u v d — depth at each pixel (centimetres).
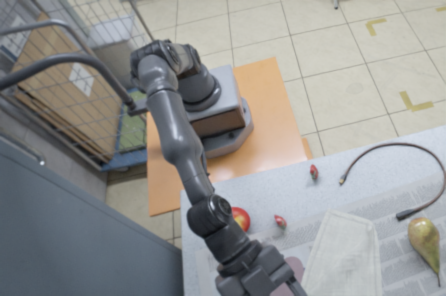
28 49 134.3
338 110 204.0
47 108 138.4
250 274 42.4
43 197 44.7
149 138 112.2
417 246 67.0
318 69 223.9
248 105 114.9
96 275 51.2
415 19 248.0
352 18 251.9
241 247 44.4
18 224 39.8
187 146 47.9
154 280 68.7
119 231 61.1
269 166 103.9
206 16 264.6
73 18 184.0
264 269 44.6
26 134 132.5
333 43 237.4
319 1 266.2
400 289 66.4
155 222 168.6
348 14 254.9
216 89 96.7
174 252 83.2
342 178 80.7
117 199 177.0
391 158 84.2
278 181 82.3
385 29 243.0
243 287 43.1
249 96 120.3
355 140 191.4
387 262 69.7
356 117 200.3
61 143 152.6
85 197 54.3
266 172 83.9
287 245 73.1
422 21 246.3
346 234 73.7
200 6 273.1
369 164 83.6
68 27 104.7
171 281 76.2
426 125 194.4
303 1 267.4
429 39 235.0
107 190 180.4
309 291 66.0
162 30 258.6
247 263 43.4
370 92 210.5
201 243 74.1
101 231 55.7
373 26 245.5
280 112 115.5
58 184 48.6
